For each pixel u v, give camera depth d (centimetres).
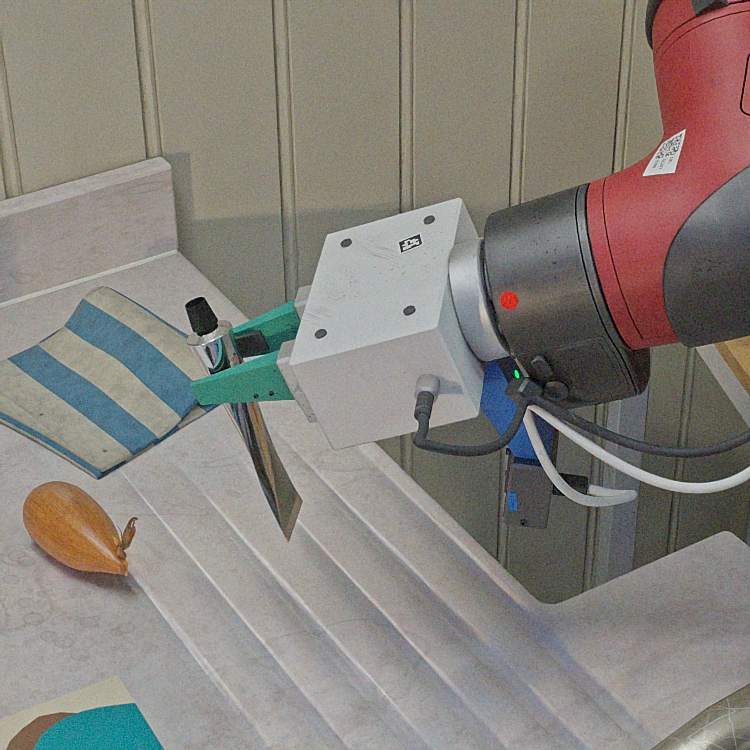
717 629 106.8
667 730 100.3
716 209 82.0
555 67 156.7
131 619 108.0
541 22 153.4
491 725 100.8
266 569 111.9
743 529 205.3
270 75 141.5
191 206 143.6
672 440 190.7
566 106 159.6
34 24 128.9
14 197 134.4
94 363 127.2
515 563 186.8
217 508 116.6
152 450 121.5
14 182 134.2
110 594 109.9
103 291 131.9
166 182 138.7
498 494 180.2
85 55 132.2
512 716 101.2
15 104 131.1
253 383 92.2
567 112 160.0
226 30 137.5
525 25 152.6
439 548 113.0
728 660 104.7
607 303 84.5
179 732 100.5
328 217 151.6
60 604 109.2
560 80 157.7
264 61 140.6
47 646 106.2
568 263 84.6
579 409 180.3
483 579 111.1
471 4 148.6
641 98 164.0
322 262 93.8
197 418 124.5
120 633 107.1
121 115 136.2
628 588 109.8
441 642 106.1
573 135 161.7
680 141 85.0
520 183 161.2
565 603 108.7
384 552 113.2
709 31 86.0
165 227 140.7
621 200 84.5
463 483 176.6
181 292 137.5
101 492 117.9
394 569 111.4
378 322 86.8
